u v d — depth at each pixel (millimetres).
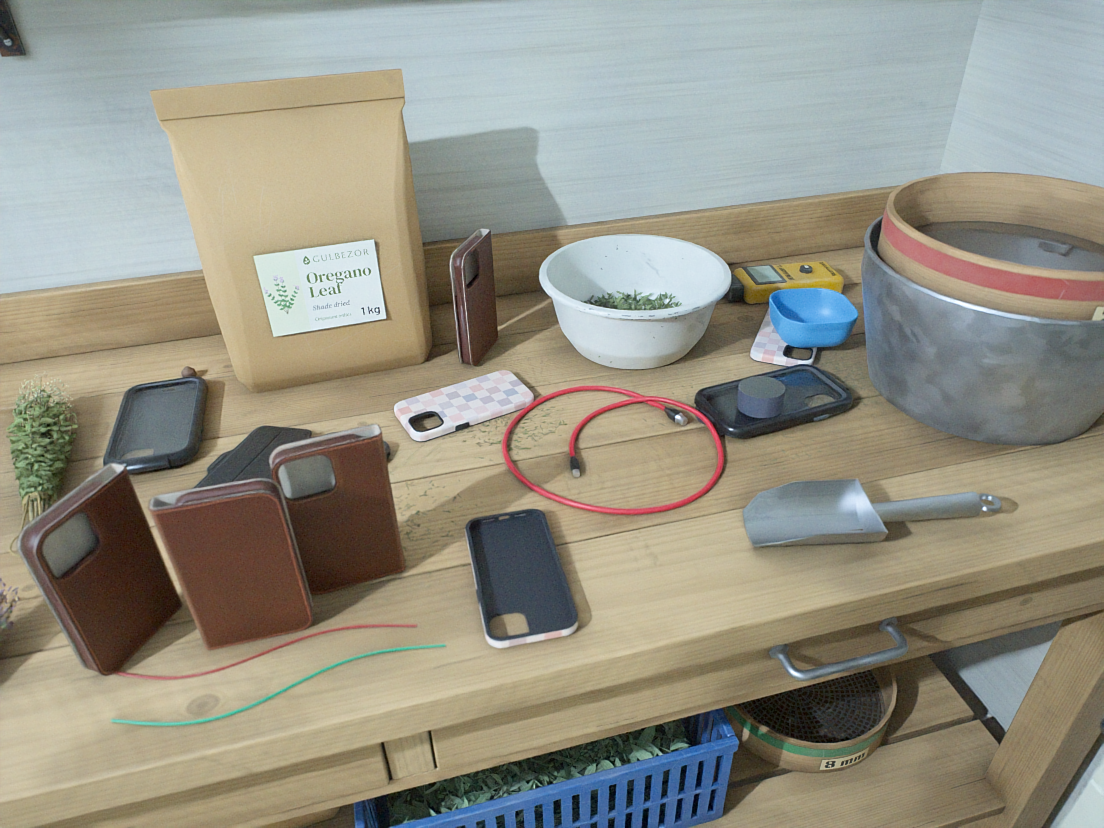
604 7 1015
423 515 784
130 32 899
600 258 1098
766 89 1131
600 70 1057
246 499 582
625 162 1136
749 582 703
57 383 999
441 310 1141
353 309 934
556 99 1063
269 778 682
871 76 1162
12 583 720
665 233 1187
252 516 591
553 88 1054
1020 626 884
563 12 1006
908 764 1240
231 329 910
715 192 1199
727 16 1061
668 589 698
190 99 824
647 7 1029
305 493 657
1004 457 840
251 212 849
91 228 1000
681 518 774
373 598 696
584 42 1032
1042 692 1075
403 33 972
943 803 1188
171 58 923
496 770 1094
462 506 794
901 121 1215
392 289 937
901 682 1363
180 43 917
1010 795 1171
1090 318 746
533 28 1007
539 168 1108
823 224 1251
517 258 1147
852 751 1208
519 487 816
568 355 1031
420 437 878
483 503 797
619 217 1181
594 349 975
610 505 791
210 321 1080
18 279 1011
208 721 599
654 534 755
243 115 848
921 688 1352
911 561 720
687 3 1039
